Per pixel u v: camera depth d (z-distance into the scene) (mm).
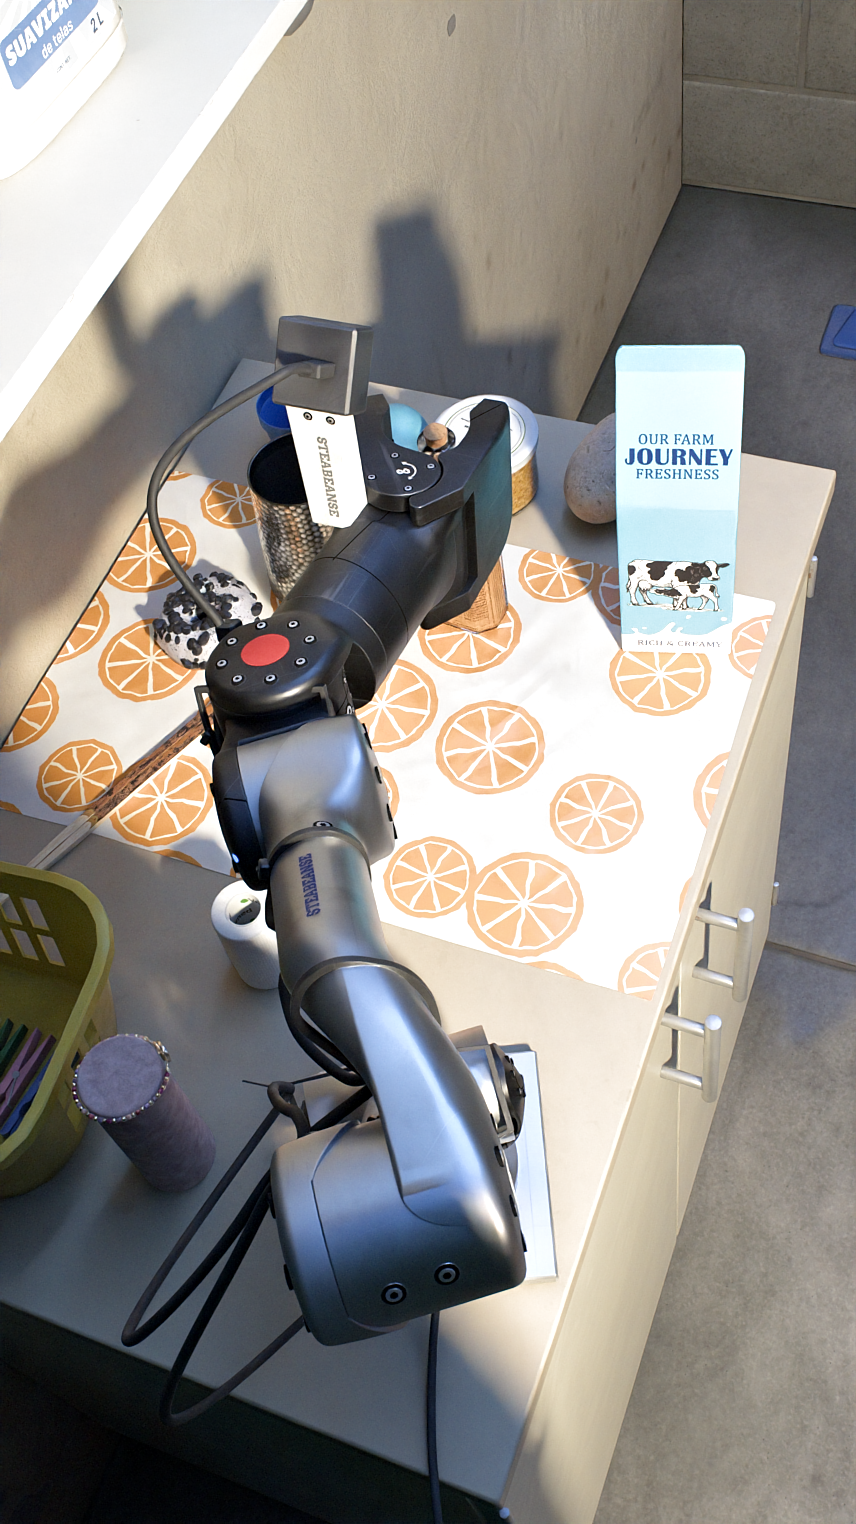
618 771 1118
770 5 2489
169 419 1325
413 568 809
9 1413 1483
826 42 2505
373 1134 522
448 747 1147
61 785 1169
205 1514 1694
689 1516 1638
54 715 1206
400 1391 905
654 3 2391
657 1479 1661
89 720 1200
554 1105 988
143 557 1286
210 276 1333
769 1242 1782
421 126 1675
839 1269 1757
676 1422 1689
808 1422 1674
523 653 1186
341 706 749
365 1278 499
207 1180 988
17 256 790
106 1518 1704
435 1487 871
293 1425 916
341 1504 1348
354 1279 499
